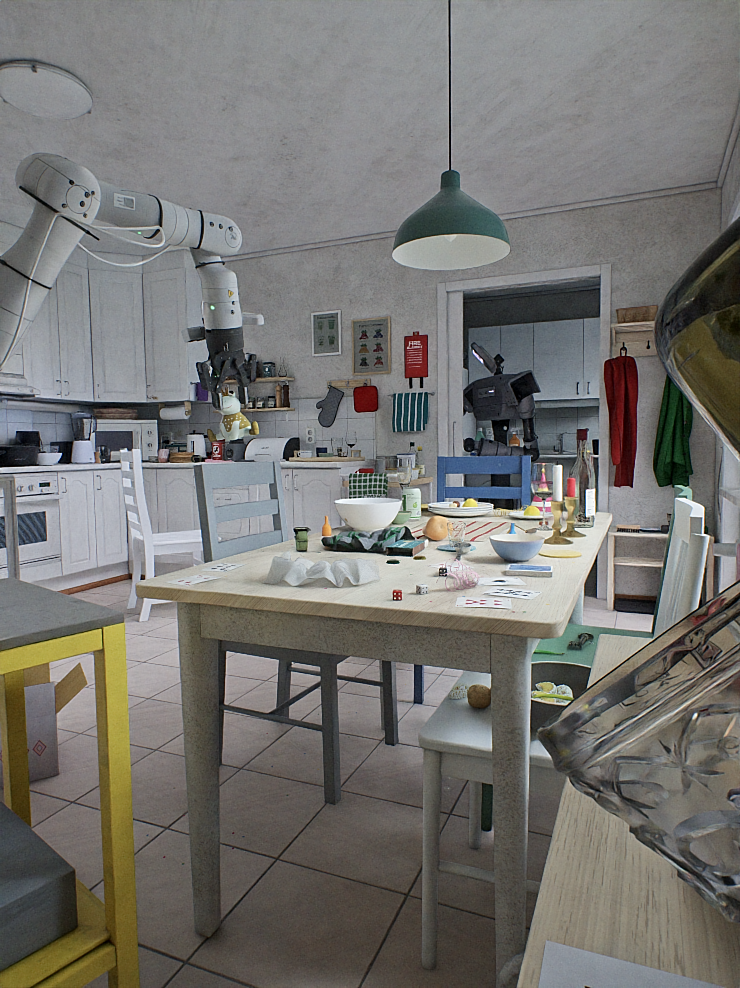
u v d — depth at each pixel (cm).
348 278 465.1
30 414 474.9
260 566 138.5
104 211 105.6
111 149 320.3
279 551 158.3
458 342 440.9
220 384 131.3
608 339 398.6
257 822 170.5
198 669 125.4
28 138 307.9
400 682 270.4
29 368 436.4
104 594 443.6
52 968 96.1
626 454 398.0
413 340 445.8
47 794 185.8
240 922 134.6
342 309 468.6
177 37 233.9
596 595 420.0
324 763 179.1
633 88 271.5
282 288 486.7
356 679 218.1
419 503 218.1
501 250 182.9
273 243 470.4
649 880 28.5
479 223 163.5
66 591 441.8
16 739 128.9
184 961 124.8
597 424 617.3
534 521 213.5
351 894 142.6
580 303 616.0
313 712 240.9
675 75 262.3
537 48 243.2
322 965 123.1
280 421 494.6
